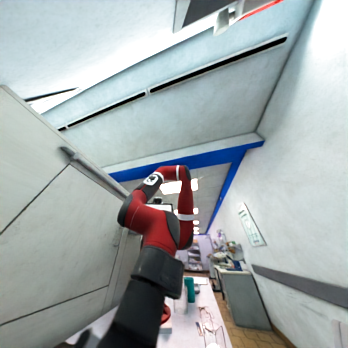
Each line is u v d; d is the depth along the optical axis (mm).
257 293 1787
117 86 979
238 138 1347
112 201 593
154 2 221
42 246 288
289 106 864
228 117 1197
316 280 842
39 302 264
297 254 996
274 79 912
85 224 420
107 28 239
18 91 347
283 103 909
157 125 1294
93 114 1136
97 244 457
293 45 751
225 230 3366
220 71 883
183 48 782
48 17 151
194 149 1472
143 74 908
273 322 1510
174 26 382
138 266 172
